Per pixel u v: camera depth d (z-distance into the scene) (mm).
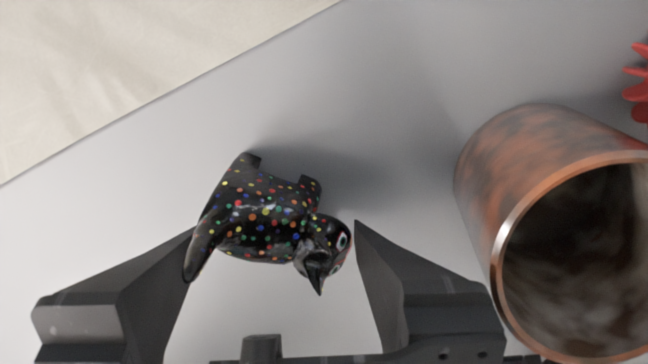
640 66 233
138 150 266
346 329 293
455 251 271
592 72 236
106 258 289
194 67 984
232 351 304
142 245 285
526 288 217
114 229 283
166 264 191
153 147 265
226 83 251
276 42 243
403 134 253
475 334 150
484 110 246
